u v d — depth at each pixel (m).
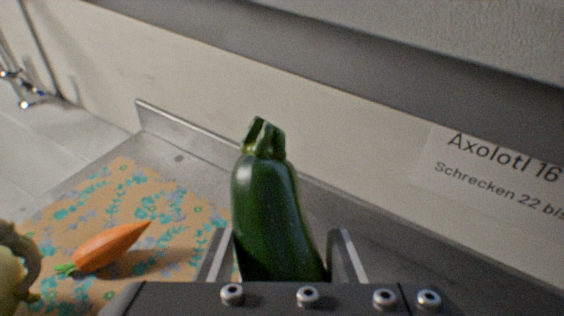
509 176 0.390
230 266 0.163
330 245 0.158
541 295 0.448
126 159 0.665
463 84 0.112
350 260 0.140
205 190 0.620
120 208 0.581
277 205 0.154
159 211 0.581
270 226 0.152
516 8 0.083
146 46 0.593
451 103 0.118
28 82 0.793
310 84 0.463
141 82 0.661
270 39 0.140
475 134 0.119
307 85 0.467
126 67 0.658
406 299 0.100
